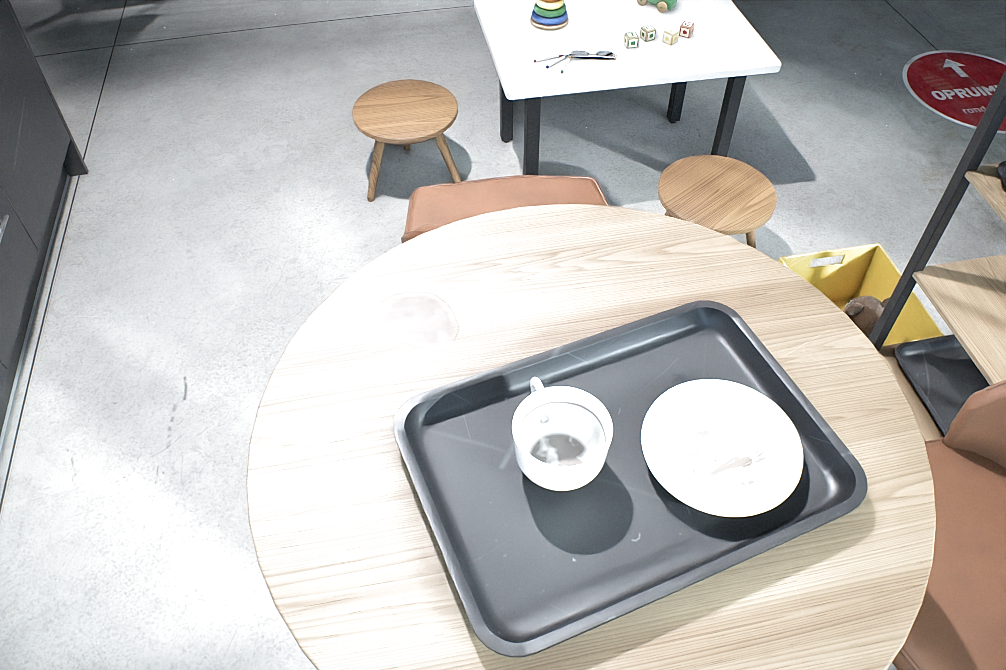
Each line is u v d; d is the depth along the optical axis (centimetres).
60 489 190.8
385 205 258.9
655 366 81.9
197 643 166.9
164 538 182.7
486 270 91.3
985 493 106.6
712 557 67.9
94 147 280.7
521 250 93.5
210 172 270.7
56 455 197.1
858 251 215.6
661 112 293.1
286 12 343.4
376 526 70.6
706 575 64.9
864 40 329.0
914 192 264.0
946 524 103.8
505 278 90.5
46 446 198.9
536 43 229.3
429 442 76.0
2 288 199.0
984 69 315.6
